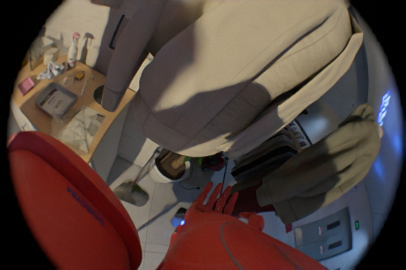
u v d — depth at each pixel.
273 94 0.237
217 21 0.096
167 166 1.135
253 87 0.213
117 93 0.191
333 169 0.262
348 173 0.218
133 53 0.152
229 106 0.241
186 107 0.182
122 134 0.851
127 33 0.125
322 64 0.130
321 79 0.129
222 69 0.140
